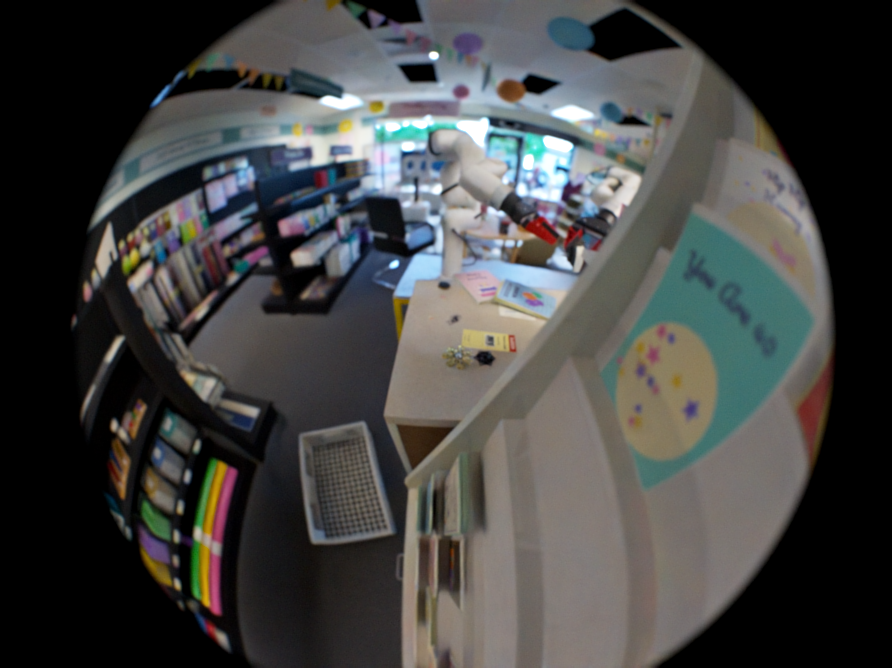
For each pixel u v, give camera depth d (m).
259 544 0.635
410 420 0.414
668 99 0.753
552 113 3.379
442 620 0.236
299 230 1.504
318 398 1.409
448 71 1.933
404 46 1.088
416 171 3.661
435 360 0.510
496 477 0.299
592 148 4.318
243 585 0.374
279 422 1.230
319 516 0.862
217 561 0.337
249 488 0.848
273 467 1.006
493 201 0.490
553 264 3.203
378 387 1.525
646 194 0.114
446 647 0.178
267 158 2.530
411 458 0.576
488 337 0.572
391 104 3.135
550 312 0.646
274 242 1.500
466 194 0.837
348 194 2.343
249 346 1.680
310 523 0.737
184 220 1.309
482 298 0.670
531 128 4.122
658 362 0.138
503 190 0.469
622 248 0.146
